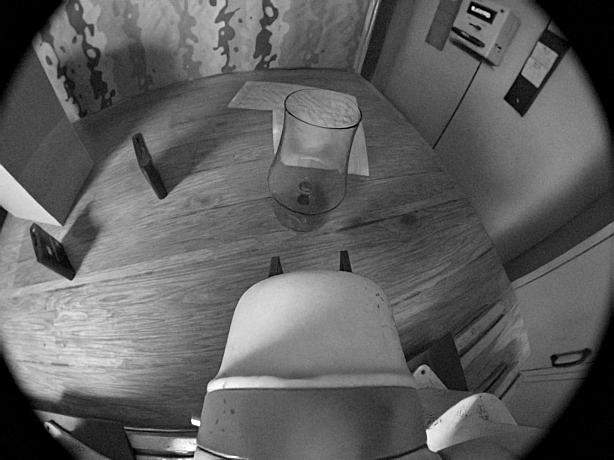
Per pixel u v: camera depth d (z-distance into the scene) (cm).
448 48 64.1
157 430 12.5
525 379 27.4
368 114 44.0
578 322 16.8
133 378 16.0
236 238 26.3
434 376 15.6
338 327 6.8
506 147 58.2
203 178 30.3
